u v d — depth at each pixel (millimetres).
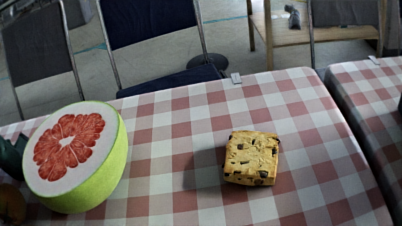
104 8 996
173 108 498
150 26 1062
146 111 504
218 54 2061
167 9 1050
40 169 313
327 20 955
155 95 535
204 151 415
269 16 1406
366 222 278
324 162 361
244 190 355
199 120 465
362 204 298
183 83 1056
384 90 442
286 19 1758
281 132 417
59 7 913
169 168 402
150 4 1029
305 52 1953
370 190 309
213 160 400
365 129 388
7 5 3086
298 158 376
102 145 328
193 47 2231
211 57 2022
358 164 344
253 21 1787
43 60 995
